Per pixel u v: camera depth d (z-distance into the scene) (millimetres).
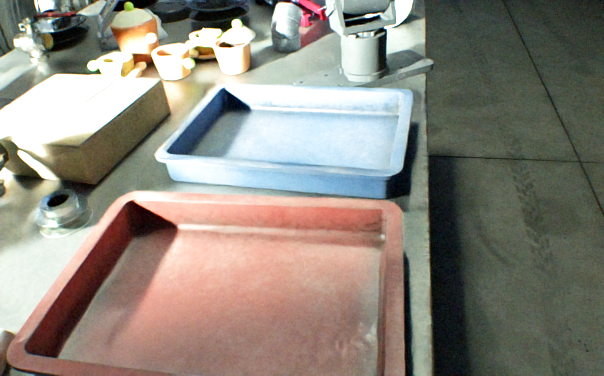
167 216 440
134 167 544
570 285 1434
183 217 438
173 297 376
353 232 414
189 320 356
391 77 669
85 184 524
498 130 2183
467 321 1363
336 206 402
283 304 361
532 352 1265
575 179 1848
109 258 407
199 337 343
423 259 393
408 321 345
